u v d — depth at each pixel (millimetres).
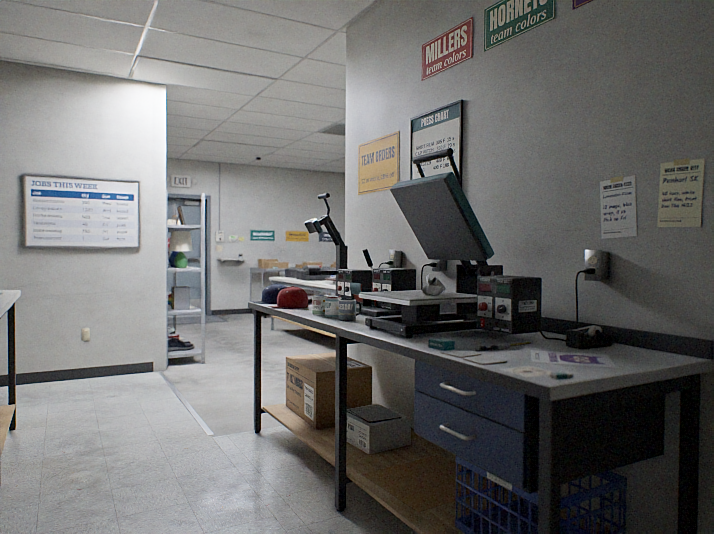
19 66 4510
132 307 4983
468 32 2627
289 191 10184
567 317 2126
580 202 2069
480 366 1517
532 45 2274
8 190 4495
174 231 5427
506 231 2415
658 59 1795
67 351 4735
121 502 2454
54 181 4644
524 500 2084
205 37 3951
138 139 4971
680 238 1735
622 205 1913
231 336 7211
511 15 2375
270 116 6265
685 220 1719
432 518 1986
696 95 1688
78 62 4495
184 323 8427
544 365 1536
